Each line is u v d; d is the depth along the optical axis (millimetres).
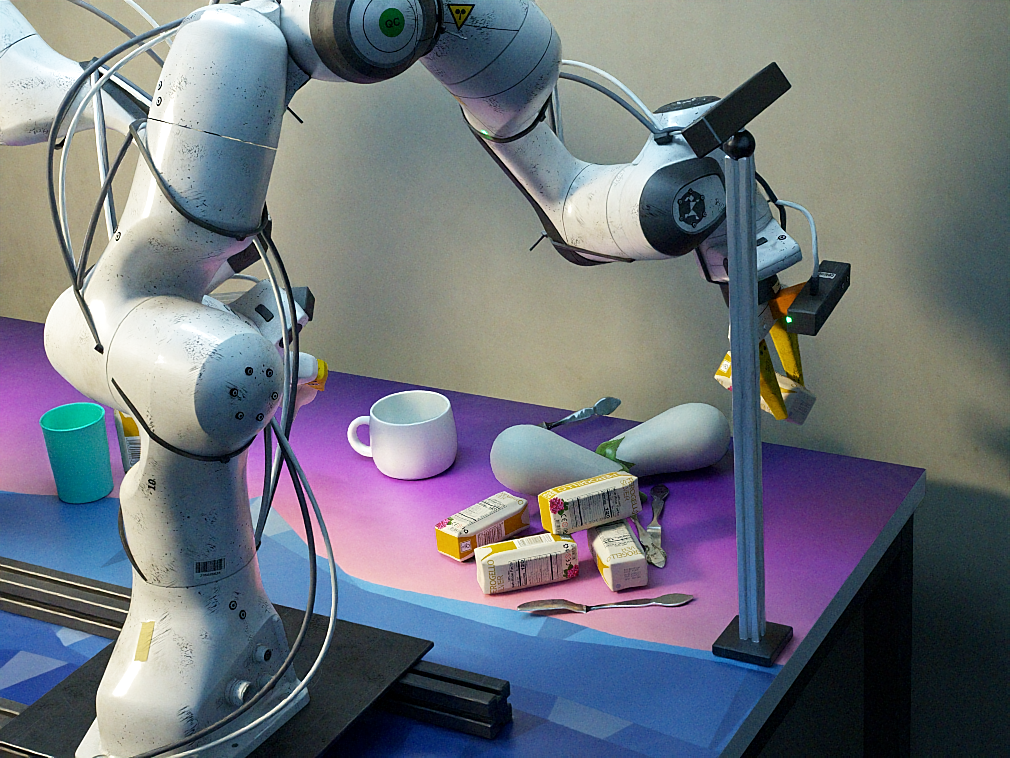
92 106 1866
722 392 2301
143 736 1622
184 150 1543
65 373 1631
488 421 2330
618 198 1815
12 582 1974
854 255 2144
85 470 2195
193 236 1556
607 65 2196
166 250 1576
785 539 2010
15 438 2393
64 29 2565
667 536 2036
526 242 2348
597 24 2181
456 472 2212
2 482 2282
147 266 1588
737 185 1632
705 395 2314
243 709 1620
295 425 2363
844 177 2112
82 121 1872
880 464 2148
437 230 2405
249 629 1673
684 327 2289
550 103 1887
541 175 1849
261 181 1579
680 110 1838
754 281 1671
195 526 1618
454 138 2337
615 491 1972
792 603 1893
